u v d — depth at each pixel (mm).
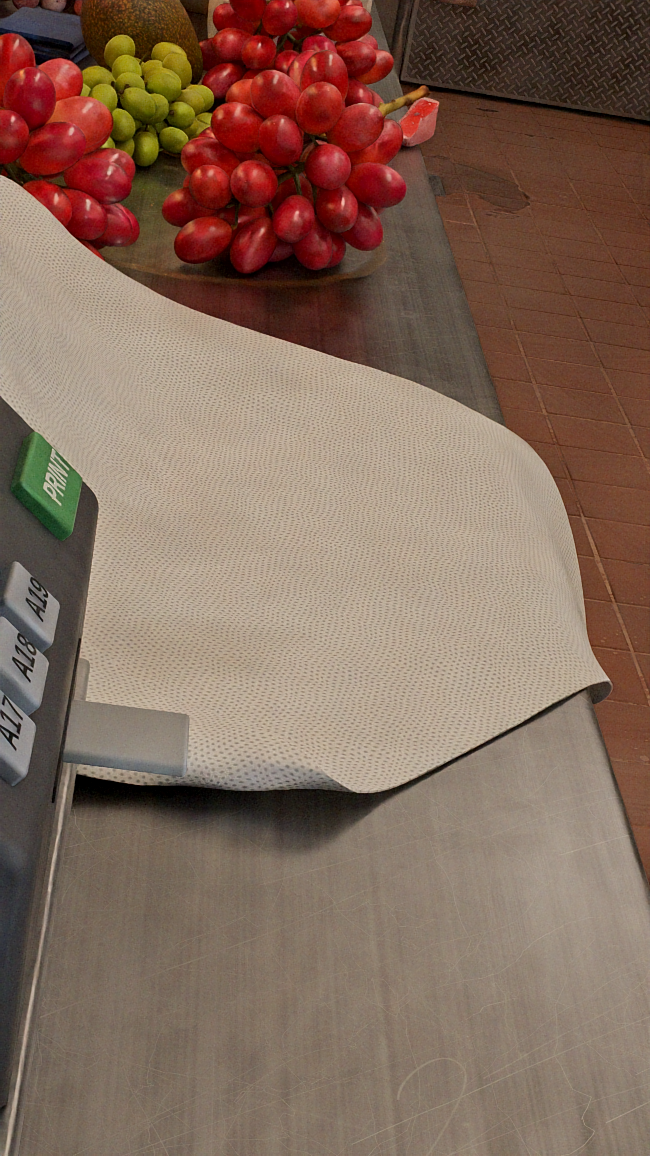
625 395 3877
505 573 768
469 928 559
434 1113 486
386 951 543
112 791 592
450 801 619
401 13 2570
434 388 961
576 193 5310
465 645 707
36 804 387
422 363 991
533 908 573
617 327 4270
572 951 558
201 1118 471
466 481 842
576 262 4684
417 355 1001
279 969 528
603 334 4208
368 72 1422
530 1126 488
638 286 4586
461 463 854
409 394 905
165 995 510
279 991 519
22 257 892
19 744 387
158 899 547
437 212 1265
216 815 590
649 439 3670
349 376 909
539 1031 522
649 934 573
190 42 1390
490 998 532
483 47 6138
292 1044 501
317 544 769
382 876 575
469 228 4801
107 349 877
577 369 3970
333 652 691
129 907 542
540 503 871
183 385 883
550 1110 495
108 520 745
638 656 2844
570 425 3669
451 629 718
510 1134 484
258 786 596
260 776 594
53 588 461
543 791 634
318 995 520
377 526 790
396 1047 507
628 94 6213
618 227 5051
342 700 662
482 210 4975
